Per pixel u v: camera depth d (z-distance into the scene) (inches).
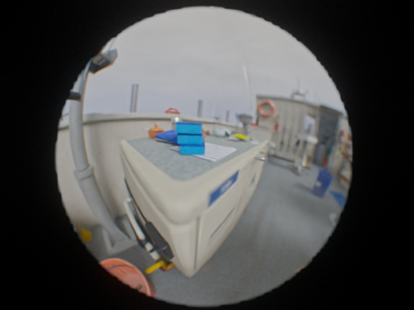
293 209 28.79
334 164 56.62
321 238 10.88
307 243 12.68
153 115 24.57
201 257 9.45
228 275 11.55
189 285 9.19
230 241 20.60
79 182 8.09
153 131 17.93
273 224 24.22
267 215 28.56
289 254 12.44
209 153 11.01
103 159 17.12
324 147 90.41
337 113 42.19
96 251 7.77
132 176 8.92
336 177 51.03
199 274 11.96
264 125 116.58
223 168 7.58
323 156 92.11
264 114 110.08
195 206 4.25
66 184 8.20
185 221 4.04
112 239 12.77
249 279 9.68
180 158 8.85
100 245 10.11
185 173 6.24
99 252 8.15
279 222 24.44
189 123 8.94
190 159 8.81
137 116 21.10
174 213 3.72
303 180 52.46
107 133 16.79
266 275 9.41
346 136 36.68
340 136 45.18
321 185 31.00
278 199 36.51
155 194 4.48
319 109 61.05
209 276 11.55
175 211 3.75
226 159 9.60
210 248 11.22
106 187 18.40
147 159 7.94
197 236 6.52
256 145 21.26
